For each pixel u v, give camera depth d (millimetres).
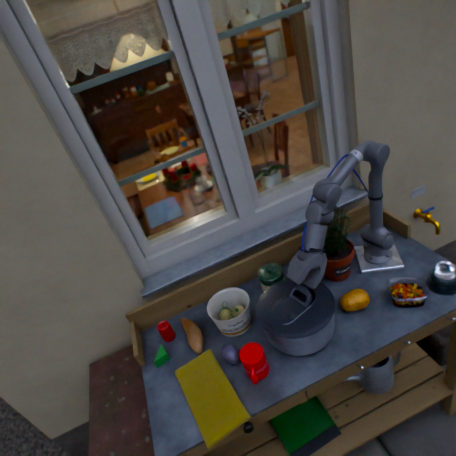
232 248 1550
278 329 1096
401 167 1651
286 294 1198
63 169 1166
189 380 1183
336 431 1522
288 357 1158
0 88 1008
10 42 1021
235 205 1543
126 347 1591
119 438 1245
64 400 1647
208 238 1567
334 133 1558
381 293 1262
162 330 1319
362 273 1361
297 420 1605
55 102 1129
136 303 1520
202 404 1099
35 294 1345
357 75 1355
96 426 1310
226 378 1148
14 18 999
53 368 1538
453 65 1478
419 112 1535
